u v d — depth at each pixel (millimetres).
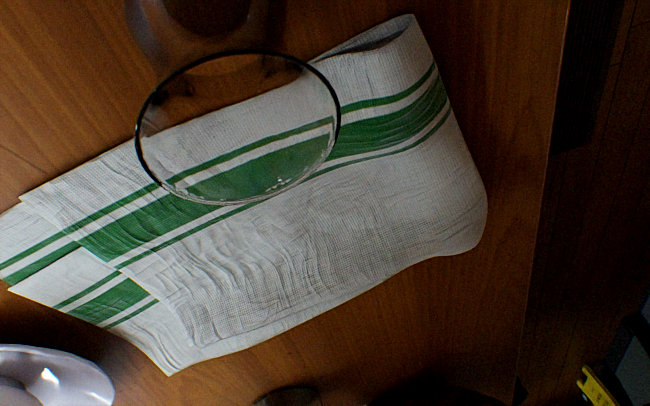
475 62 315
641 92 1707
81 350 411
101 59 251
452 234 374
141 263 347
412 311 513
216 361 478
